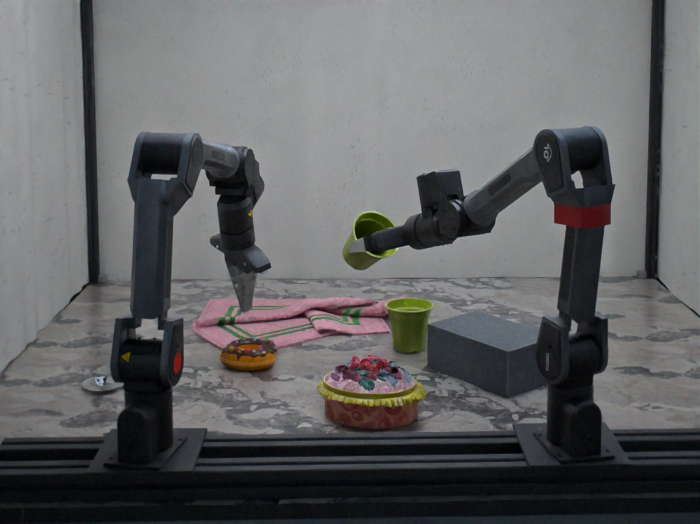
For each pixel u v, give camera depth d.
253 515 1.319
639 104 2.427
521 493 1.343
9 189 1.843
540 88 2.411
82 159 2.354
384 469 1.332
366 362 1.600
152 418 1.328
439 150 2.414
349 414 1.562
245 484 1.334
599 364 1.376
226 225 1.705
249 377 1.776
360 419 1.557
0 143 1.806
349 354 1.897
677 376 1.785
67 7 2.232
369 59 2.385
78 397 1.682
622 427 1.565
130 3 2.352
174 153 1.394
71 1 2.258
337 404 1.573
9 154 1.841
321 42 2.379
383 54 2.389
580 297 1.343
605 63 2.412
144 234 1.355
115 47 2.360
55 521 1.310
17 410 1.627
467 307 2.202
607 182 1.353
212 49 2.371
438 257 2.441
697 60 2.151
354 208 2.421
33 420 1.587
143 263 1.353
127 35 2.358
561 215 1.341
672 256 2.313
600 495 1.344
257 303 2.214
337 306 2.122
